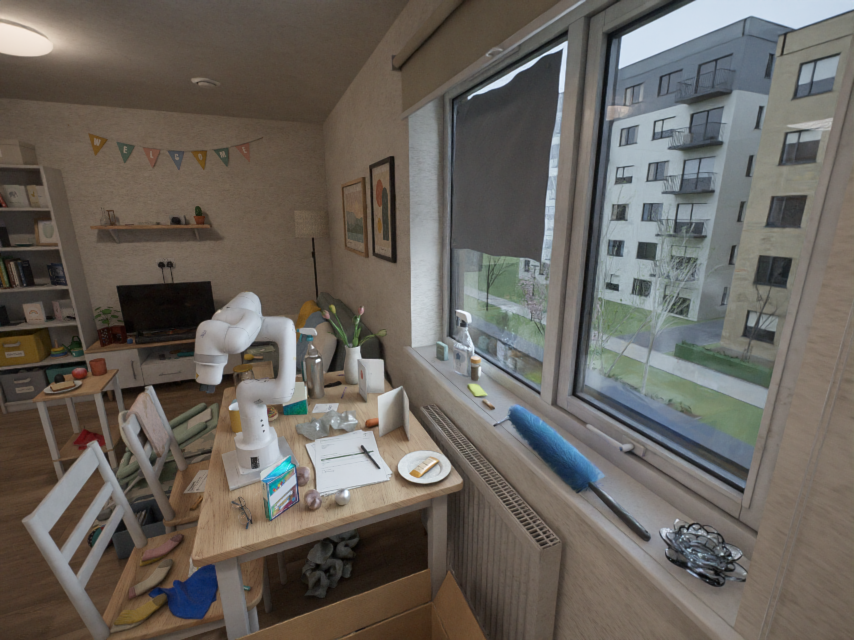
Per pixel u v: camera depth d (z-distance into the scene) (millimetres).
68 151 3170
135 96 2924
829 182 630
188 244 3640
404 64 1696
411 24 1627
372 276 2645
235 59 2233
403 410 1502
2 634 1495
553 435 1075
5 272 3041
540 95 1210
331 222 3942
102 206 3335
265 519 1064
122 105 3163
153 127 3342
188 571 1239
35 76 2497
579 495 965
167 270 3624
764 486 761
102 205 3333
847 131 606
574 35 1057
